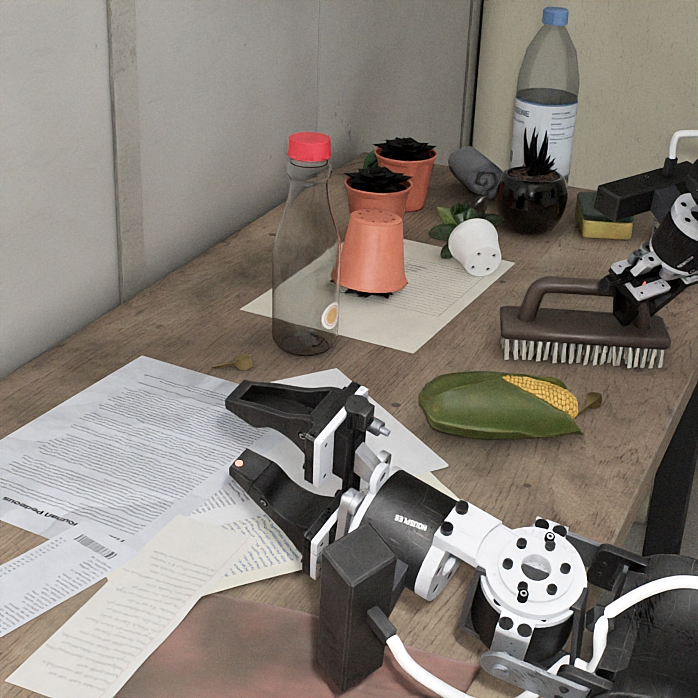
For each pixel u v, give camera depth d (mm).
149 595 915
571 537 700
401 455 1108
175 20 1387
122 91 1312
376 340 1323
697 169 1145
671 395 1234
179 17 1393
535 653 674
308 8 1681
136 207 1384
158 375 1232
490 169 1724
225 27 1490
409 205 1686
